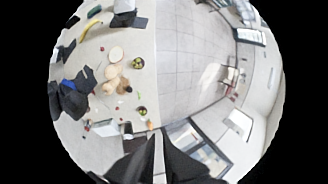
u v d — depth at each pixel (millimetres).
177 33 971
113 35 202
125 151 484
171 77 1271
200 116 1921
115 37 212
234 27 1241
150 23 245
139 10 184
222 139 1005
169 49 1050
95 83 154
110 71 172
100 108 299
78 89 88
